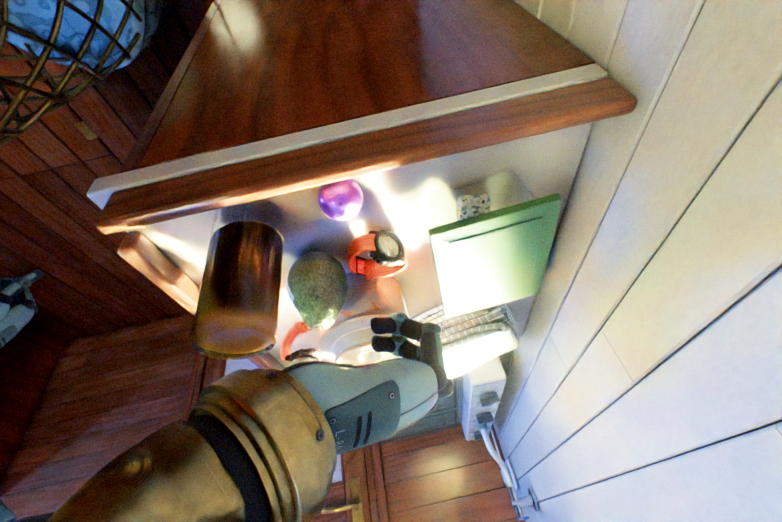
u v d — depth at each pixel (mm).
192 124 358
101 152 1142
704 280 262
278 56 439
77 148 1119
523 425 889
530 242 350
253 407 117
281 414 119
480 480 1233
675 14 237
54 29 524
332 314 365
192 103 389
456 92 321
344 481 1296
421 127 296
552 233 348
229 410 119
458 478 1246
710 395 280
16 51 906
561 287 501
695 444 309
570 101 288
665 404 336
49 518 86
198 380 1617
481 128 282
